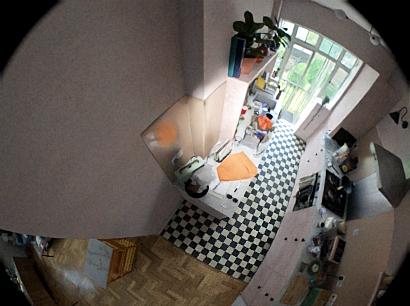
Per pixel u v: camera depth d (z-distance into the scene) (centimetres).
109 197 65.0
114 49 28.1
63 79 20.3
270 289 103.6
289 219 174.9
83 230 52.4
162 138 85.2
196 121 99.8
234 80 85.8
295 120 285.7
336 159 152.0
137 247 172.0
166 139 90.0
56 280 119.0
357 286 37.0
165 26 35.7
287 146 268.3
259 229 196.9
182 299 145.7
